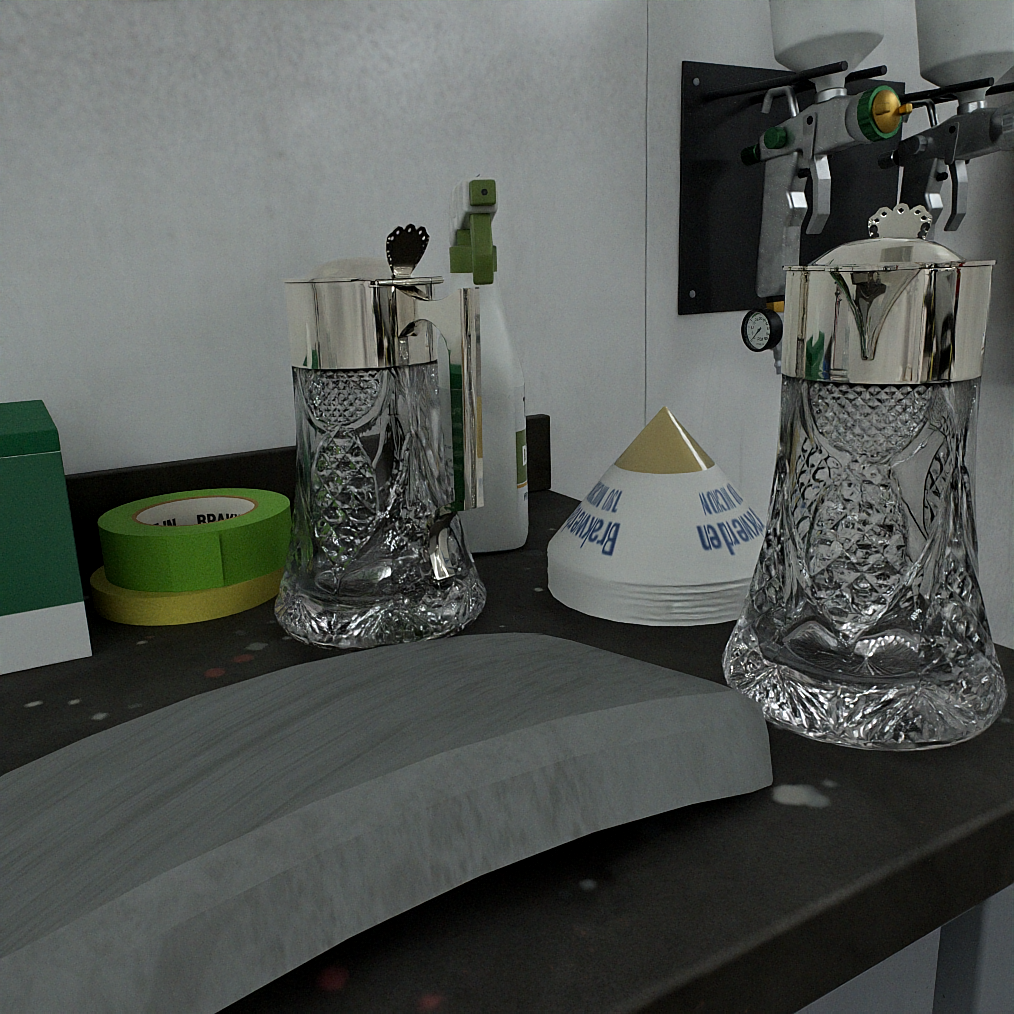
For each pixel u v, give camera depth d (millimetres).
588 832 319
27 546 499
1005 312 1220
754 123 936
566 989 276
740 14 906
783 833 347
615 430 931
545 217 841
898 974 434
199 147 682
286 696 388
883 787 374
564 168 841
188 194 684
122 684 490
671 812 362
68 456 679
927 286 369
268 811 284
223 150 691
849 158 1013
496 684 379
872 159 1032
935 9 880
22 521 495
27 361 653
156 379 699
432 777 300
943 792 370
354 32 722
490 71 786
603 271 885
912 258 379
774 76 937
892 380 380
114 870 270
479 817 300
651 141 883
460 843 295
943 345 376
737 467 1028
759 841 343
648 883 322
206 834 278
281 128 709
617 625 547
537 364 868
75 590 515
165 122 667
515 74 798
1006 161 1158
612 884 322
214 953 256
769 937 298
